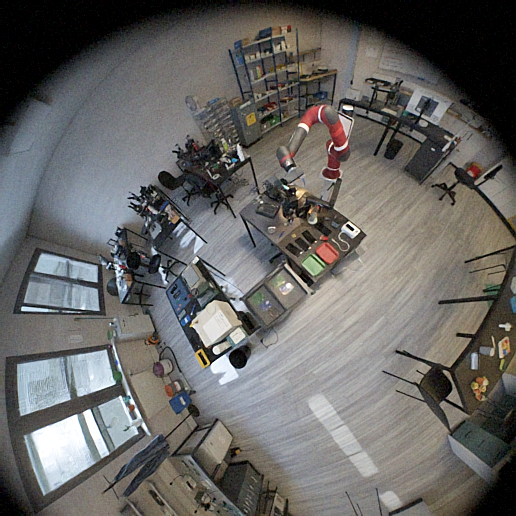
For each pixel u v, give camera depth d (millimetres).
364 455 973
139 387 1605
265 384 1612
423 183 875
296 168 568
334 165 767
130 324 1965
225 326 815
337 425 1209
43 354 720
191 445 1363
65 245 1544
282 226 983
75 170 874
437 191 776
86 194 1287
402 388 969
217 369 1881
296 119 1779
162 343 2369
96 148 868
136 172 1646
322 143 1545
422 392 571
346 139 451
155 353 2352
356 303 1319
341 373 1300
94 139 743
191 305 1237
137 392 1525
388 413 984
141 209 1542
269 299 853
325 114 335
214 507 859
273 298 844
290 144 554
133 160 1431
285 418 1461
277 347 1610
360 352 1247
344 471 1014
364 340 1245
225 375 1826
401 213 1091
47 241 1174
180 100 952
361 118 1191
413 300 1031
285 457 1361
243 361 1647
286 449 1380
